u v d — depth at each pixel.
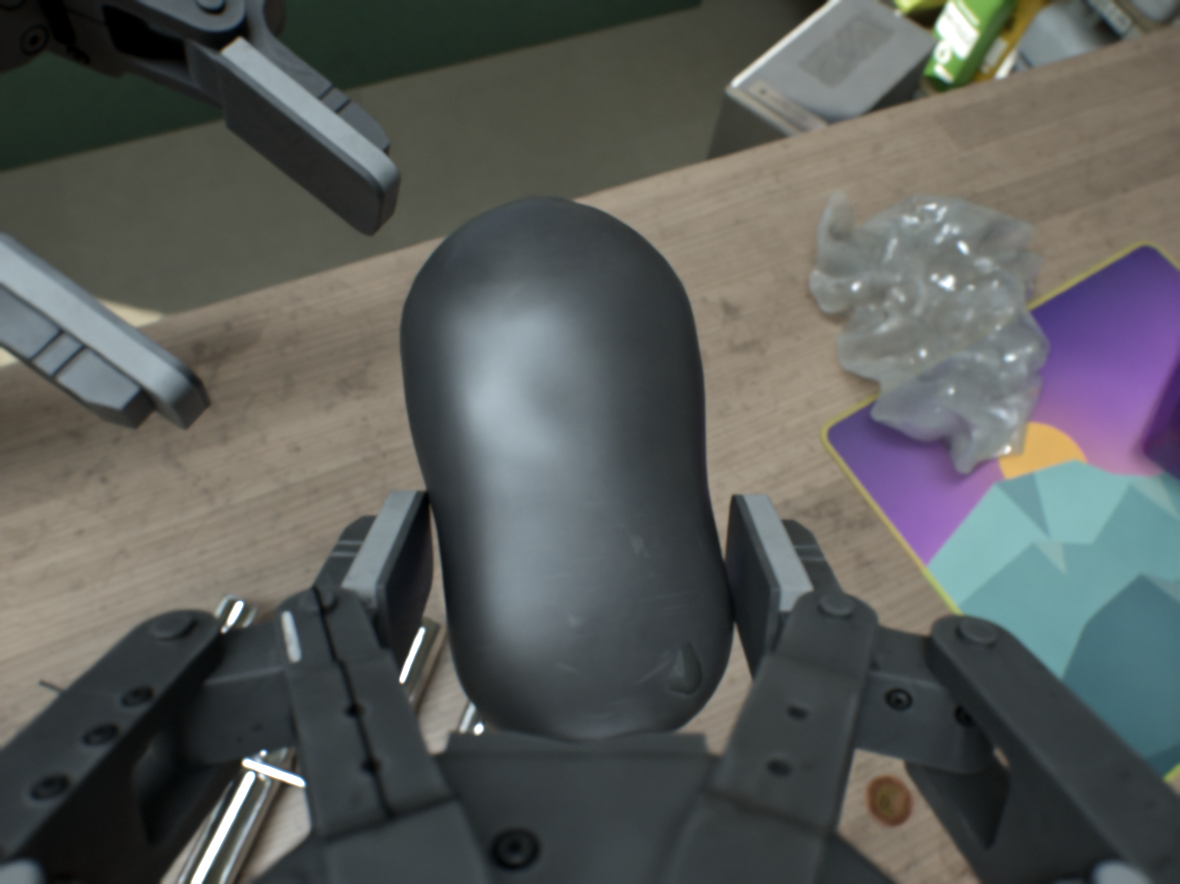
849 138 0.666
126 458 0.499
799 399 0.556
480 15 1.849
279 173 1.758
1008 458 0.548
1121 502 0.540
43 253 1.623
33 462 0.493
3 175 1.695
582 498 0.144
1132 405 0.574
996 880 0.100
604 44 2.012
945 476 0.538
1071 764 0.091
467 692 0.142
